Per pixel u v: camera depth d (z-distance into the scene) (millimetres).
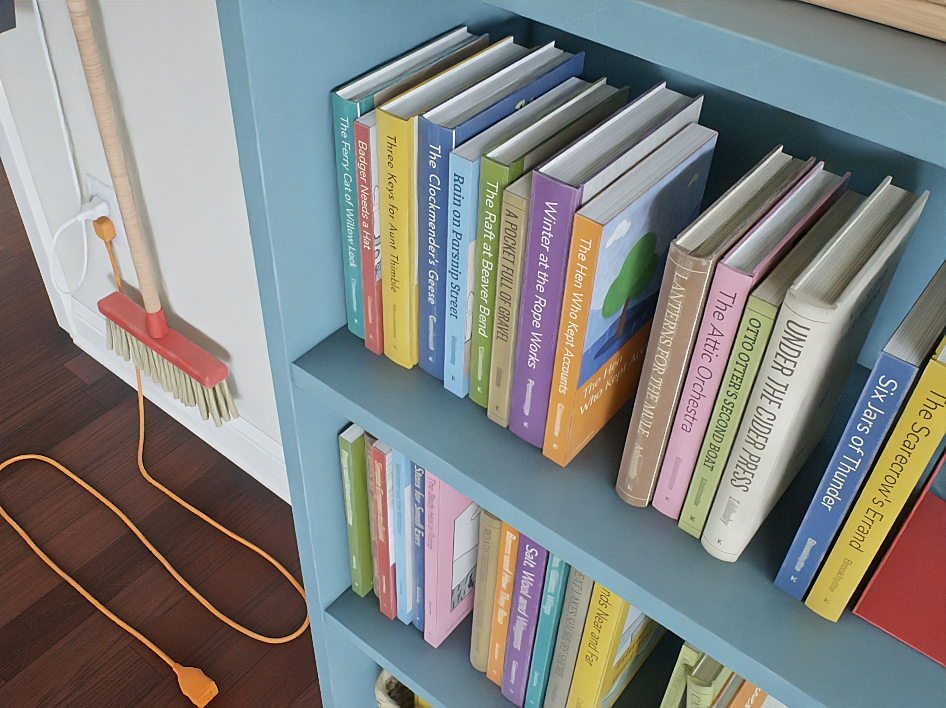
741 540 558
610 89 604
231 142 1143
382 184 594
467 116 559
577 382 570
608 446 640
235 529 1522
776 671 521
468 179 545
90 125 1357
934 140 309
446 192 571
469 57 613
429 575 821
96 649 1359
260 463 1585
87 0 1182
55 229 1652
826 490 496
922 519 599
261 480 1590
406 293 641
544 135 559
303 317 678
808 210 511
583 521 593
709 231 489
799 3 355
